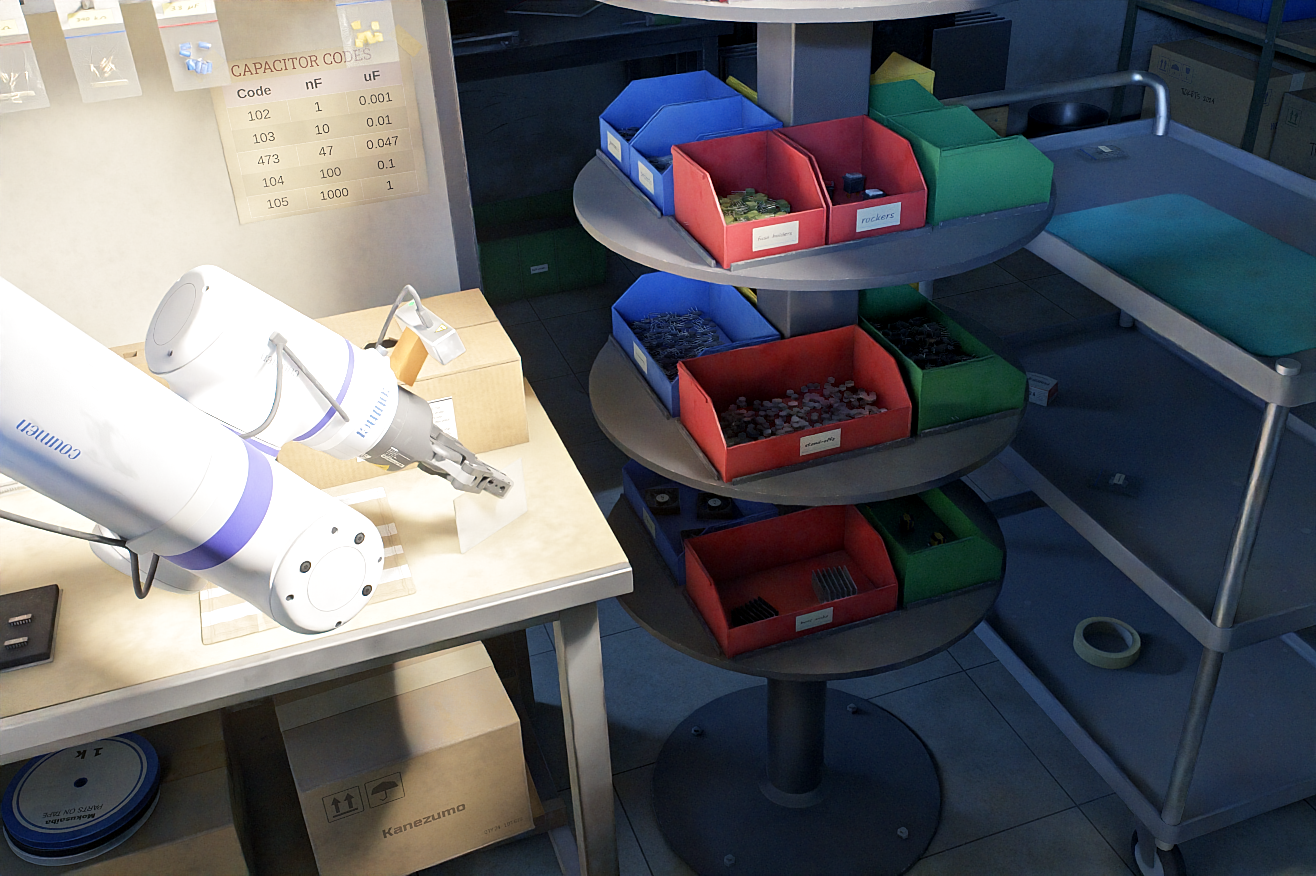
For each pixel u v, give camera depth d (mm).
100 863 1461
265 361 1005
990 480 2713
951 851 1888
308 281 1635
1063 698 1940
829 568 1632
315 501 923
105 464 764
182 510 817
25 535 1296
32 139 1440
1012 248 1294
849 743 2064
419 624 1155
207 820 1508
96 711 1083
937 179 1301
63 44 1403
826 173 1406
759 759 2039
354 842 1558
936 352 1577
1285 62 3857
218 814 1515
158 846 1479
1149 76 2023
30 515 1327
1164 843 1721
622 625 2357
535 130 3675
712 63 3043
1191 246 1660
